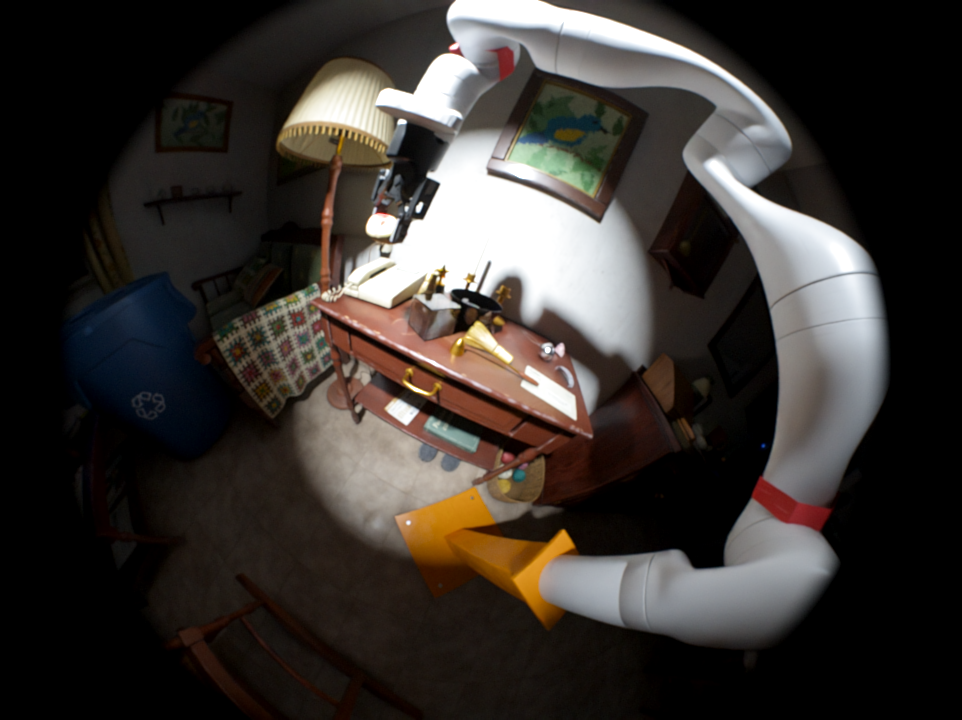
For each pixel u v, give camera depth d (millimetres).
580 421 336
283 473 423
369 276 402
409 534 506
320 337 715
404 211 145
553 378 427
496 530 624
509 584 159
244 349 287
